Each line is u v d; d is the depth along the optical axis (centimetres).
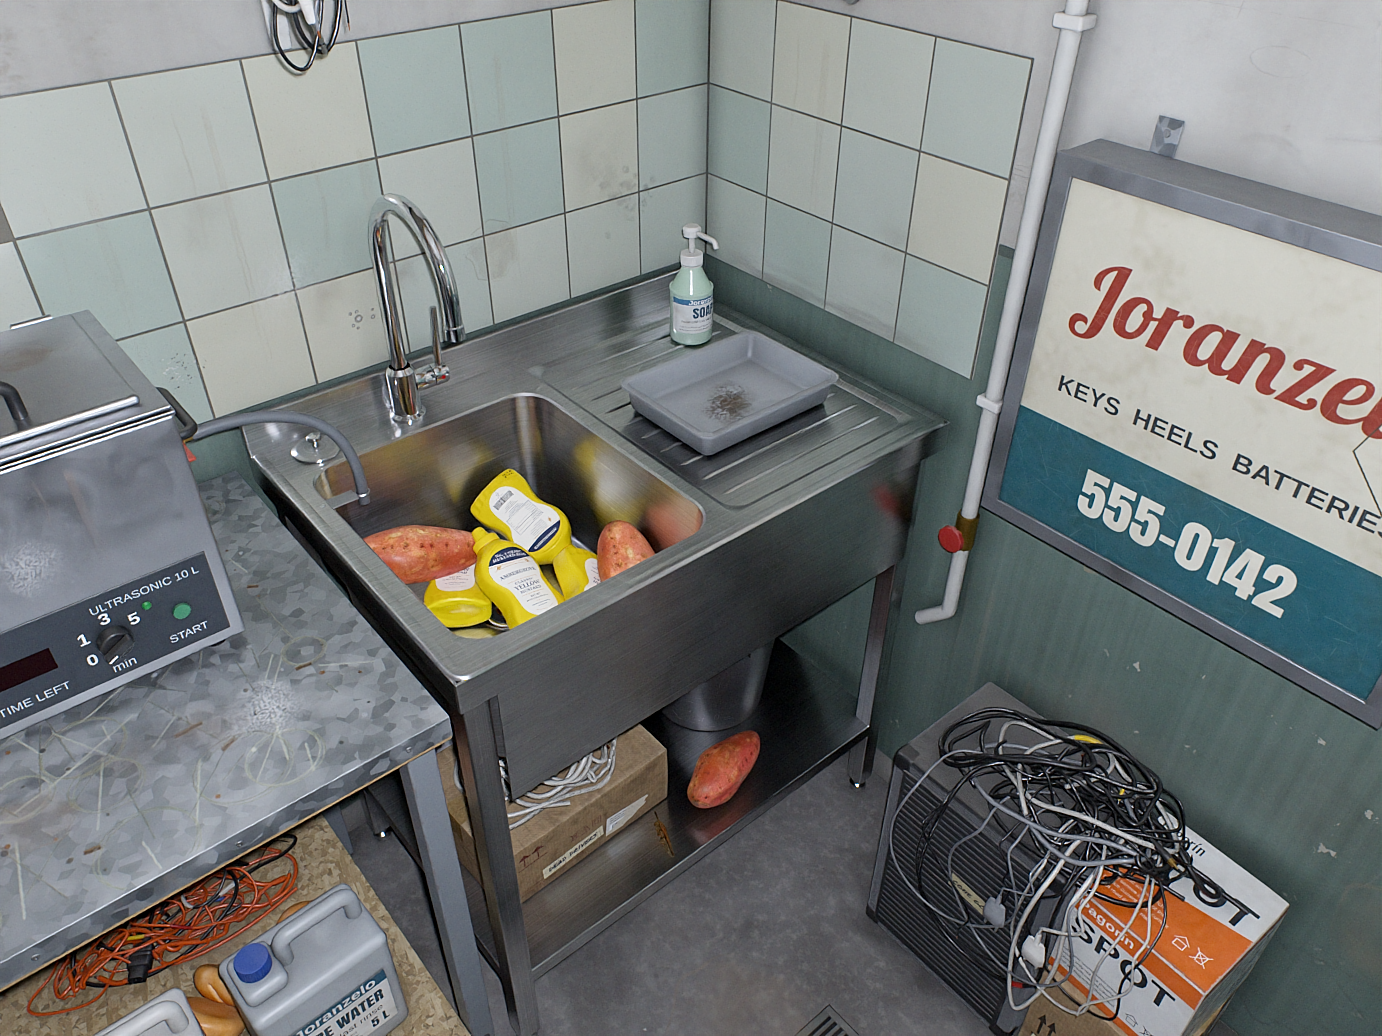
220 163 126.8
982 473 154.0
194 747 107.3
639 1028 168.7
